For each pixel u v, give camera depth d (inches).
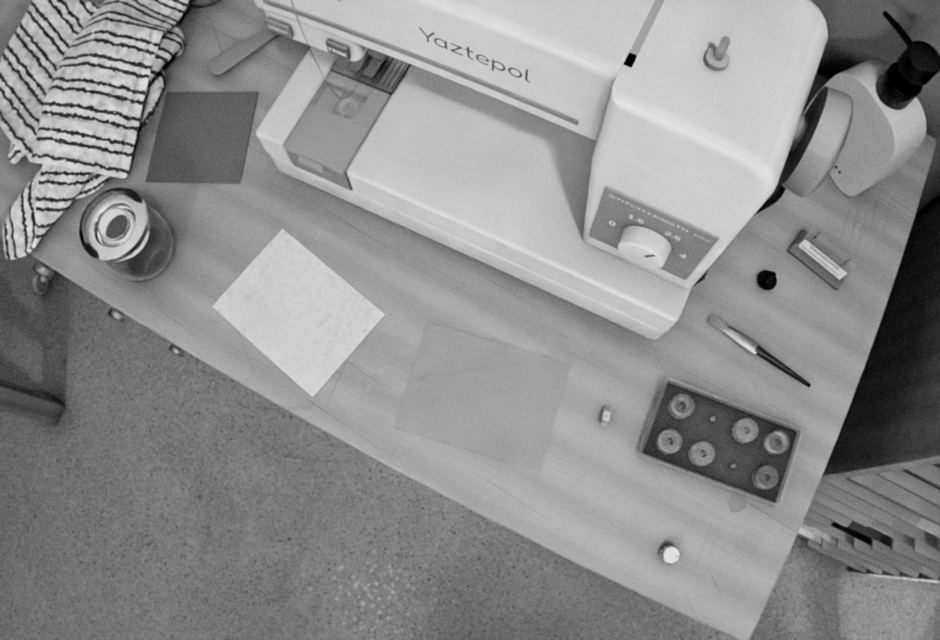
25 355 55.55
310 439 54.75
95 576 51.69
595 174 19.31
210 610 51.51
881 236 27.89
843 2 26.12
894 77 22.84
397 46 18.71
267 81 28.81
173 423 54.70
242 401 55.26
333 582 52.35
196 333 26.34
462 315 26.73
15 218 26.75
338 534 53.18
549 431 25.82
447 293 26.91
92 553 52.09
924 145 28.95
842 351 26.76
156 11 27.96
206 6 29.61
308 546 52.90
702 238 19.61
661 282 23.68
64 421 54.41
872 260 27.64
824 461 25.79
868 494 32.28
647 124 16.02
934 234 31.52
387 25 17.94
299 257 27.07
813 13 16.64
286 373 26.07
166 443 54.32
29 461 53.54
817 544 50.64
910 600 52.69
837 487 32.46
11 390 46.92
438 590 52.44
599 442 25.80
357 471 54.30
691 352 26.61
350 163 24.54
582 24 16.16
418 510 53.76
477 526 53.60
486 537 53.43
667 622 52.21
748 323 26.92
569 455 25.67
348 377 26.11
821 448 25.89
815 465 25.75
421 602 52.20
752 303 27.10
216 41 29.25
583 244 23.91
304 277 26.90
